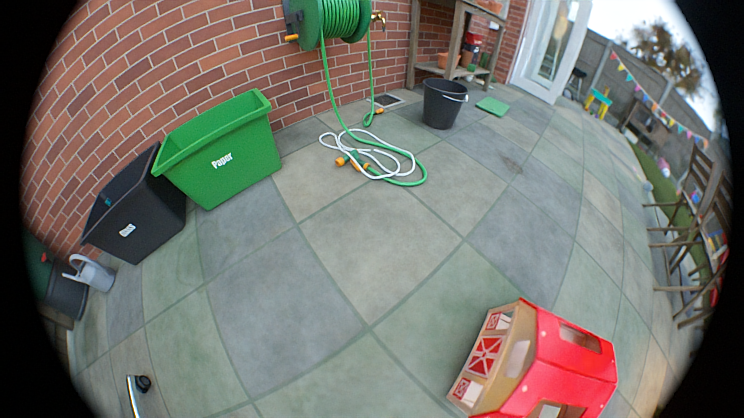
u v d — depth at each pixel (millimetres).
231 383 309
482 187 807
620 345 243
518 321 313
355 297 526
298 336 441
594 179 887
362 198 764
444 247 629
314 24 564
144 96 422
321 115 1225
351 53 1074
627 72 1351
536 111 1538
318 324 469
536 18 1279
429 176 845
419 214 716
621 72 1488
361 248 629
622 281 421
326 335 450
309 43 673
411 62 1345
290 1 576
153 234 510
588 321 372
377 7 911
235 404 266
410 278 563
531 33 1472
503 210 725
